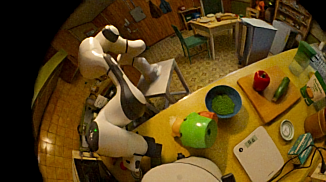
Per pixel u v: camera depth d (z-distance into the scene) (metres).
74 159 0.259
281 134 0.273
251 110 0.362
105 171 0.414
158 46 2.500
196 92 0.458
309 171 0.125
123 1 0.716
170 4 1.468
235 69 1.468
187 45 1.325
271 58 0.402
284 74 0.330
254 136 0.313
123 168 0.393
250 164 0.287
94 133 0.130
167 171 0.187
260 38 0.764
